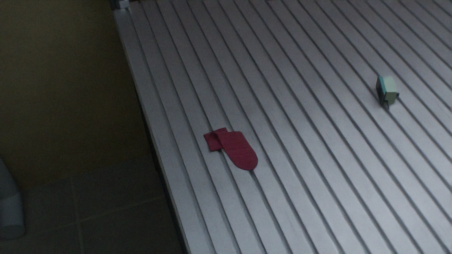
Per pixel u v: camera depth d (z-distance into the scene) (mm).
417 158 1109
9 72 1736
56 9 1627
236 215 1036
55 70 1791
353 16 1489
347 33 1435
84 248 1955
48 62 1758
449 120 1181
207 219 1033
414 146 1149
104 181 2177
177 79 1341
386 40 1404
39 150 2037
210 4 1579
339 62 1349
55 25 1666
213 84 1318
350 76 1308
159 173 1912
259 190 1090
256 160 1130
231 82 1320
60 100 1892
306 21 1486
